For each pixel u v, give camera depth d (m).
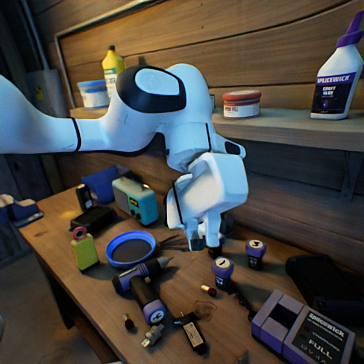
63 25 1.385
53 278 1.485
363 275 0.738
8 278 2.157
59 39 1.473
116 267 0.861
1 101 0.300
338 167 0.681
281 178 0.811
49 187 2.447
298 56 0.653
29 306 1.864
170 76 0.393
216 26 0.775
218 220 0.351
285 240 0.884
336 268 0.691
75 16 1.276
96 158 1.719
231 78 0.802
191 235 0.405
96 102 1.163
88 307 0.732
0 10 1.852
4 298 1.966
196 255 0.874
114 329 0.661
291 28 0.644
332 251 0.780
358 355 0.572
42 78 1.601
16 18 1.762
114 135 0.451
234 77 0.793
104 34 1.166
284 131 0.549
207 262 0.839
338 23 0.590
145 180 1.383
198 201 0.357
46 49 1.633
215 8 0.758
